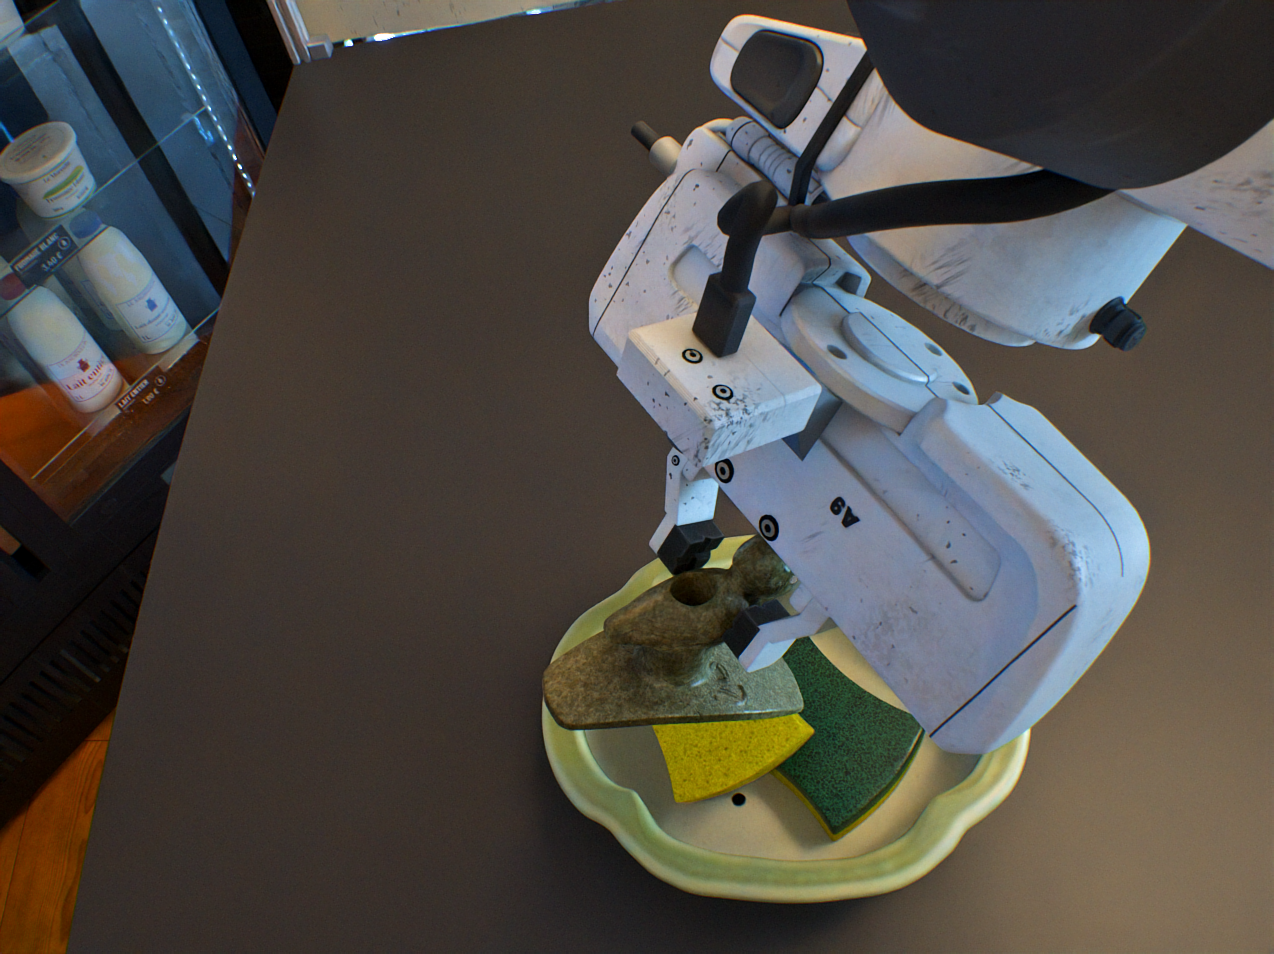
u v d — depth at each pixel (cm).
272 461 70.4
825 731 49.2
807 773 48.3
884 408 27.0
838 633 54.4
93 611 146.8
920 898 48.5
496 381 71.1
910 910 48.2
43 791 155.9
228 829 56.0
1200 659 52.5
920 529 27.6
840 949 47.8
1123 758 50.4
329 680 60.3
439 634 60.8
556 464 66.4
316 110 93.7
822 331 28.4
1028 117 11.6
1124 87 10.4
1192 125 10.9
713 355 24.8
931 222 16.2
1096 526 24.9
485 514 65.1
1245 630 52.9
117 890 54.8
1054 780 50.5
